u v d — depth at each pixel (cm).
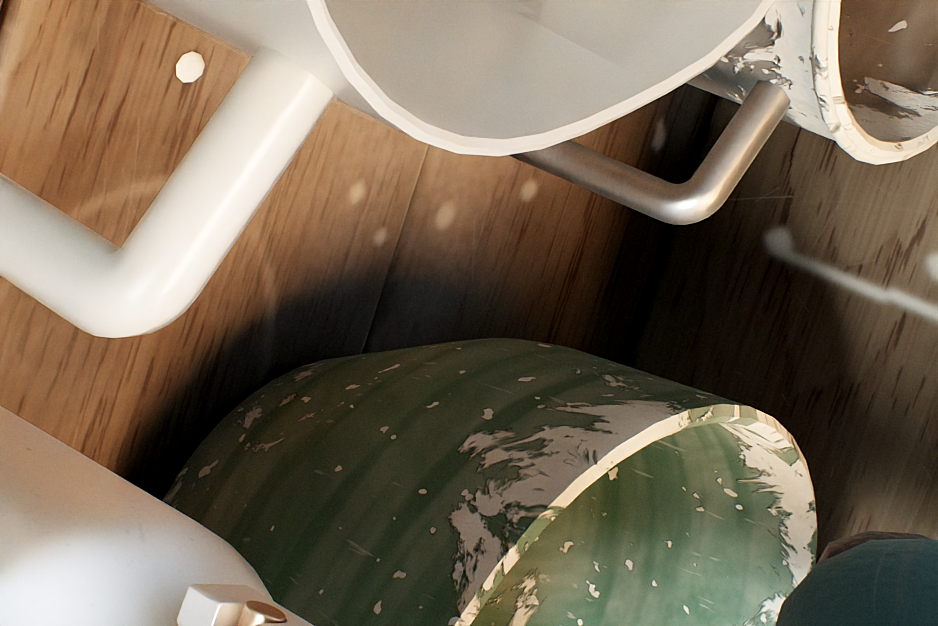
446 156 51.6
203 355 47.7
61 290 28.0
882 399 56.0
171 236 27.5
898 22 49.0
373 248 50.8
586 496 53.3
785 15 42.4
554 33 32.7
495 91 31.0
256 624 27.7
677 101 58.1
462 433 43.4
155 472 47.9
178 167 27.9
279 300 48.9
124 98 43.3
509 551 40.9
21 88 41.2
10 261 28.6
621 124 56.5
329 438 44.5
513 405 44.0
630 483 52.5
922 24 48.7
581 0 33.4
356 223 50.0
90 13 41.8
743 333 58.4
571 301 57.7
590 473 41.9
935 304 55.3
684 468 51.0
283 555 43.1
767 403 57.9
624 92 31.4
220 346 48.0
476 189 52.9
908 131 46.5
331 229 49.4
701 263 59.1
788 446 47.6
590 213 56.9
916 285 55.6
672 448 50.7
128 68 43.1
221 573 30.1
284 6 26.1
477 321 54.9
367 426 44.3
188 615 28.3
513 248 54.9
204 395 48.2
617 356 60.4
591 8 33.2
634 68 32.0
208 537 30.3
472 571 40.9
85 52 42.1
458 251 53.3
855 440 56.4
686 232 59.4
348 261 50.2
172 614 28.8
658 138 57.8
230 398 48.9
